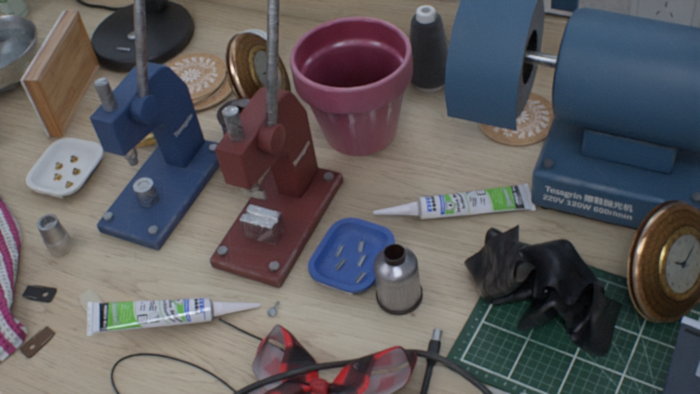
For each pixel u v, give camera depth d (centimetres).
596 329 80.0
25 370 88.9
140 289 94.9
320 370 85.6
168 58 122.6
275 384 83.6
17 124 117.1
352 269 93.3
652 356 82.1
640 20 85.1
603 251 91.9
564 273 81.9
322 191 100.0
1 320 90.4
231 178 87.4
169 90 97.8
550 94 109.8
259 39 110.2
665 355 82.0
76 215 103.8
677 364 74.8
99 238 100.8
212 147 106.4
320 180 101.3
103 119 89.8
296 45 101.2
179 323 89.0
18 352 90.6
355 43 105.9
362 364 81.1
